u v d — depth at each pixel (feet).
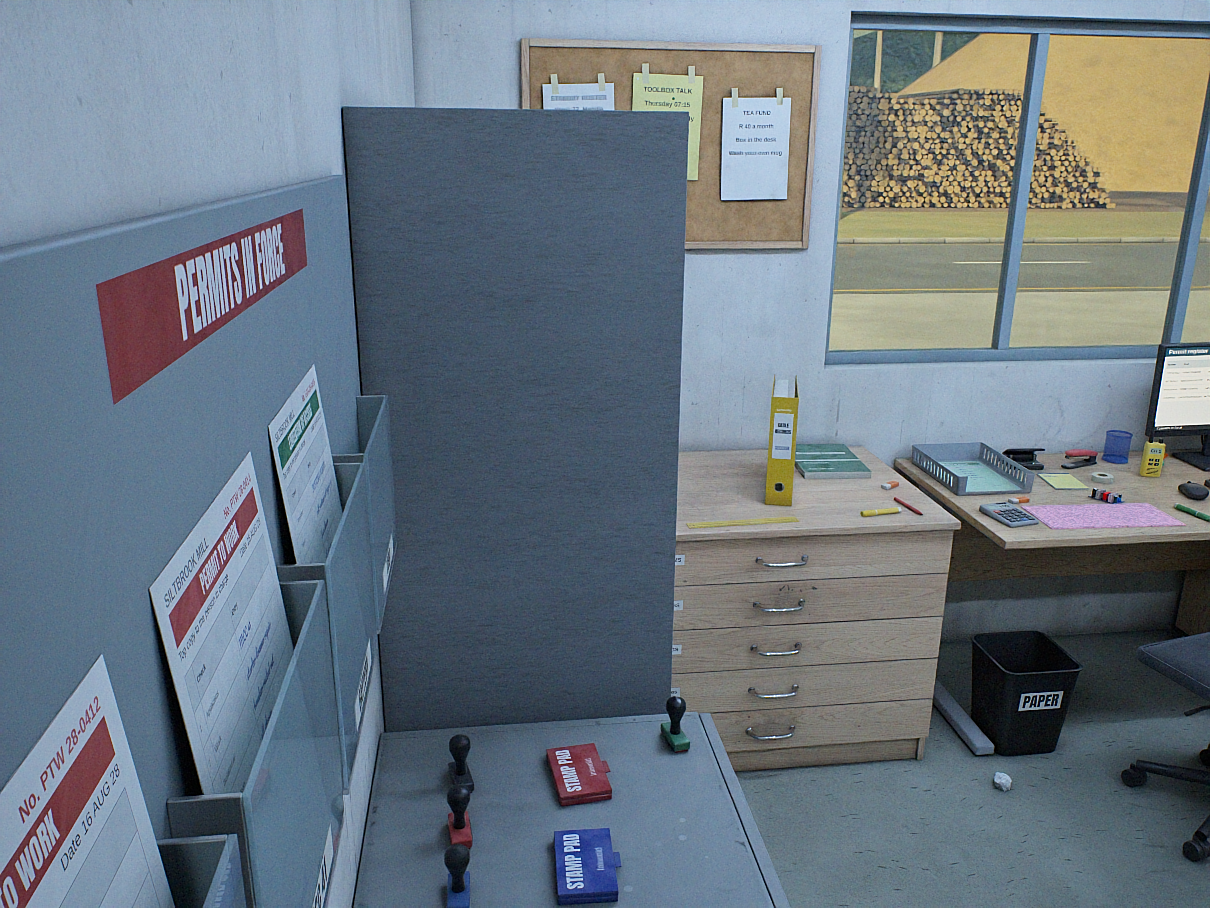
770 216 10.058
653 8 9.362
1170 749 9.859
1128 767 9.564
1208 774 8.880
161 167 1.719
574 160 4.254
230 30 2.244
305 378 2.786
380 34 5.972
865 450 10.847
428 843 4.010
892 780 9.331
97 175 1.427
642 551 4.856
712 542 8.559
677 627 8.765
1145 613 12.235
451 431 4.543
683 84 9.527
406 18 8.456
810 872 8.135
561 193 4.289
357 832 3.897
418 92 9.304
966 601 11.829
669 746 4.674
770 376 10.633
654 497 4.779
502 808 4.226
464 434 4.555
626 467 4.712
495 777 4.432
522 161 4.227
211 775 1.611
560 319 4.454
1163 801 9.069
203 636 1.658
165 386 1.561
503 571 4.788
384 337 4.372
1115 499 9.716
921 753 9.624
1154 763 9.148
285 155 2.851
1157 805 9.012
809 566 8.760
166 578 1.523
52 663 1.127
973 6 9.755
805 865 8.214
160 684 1.493
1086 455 10.881
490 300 4.386
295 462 2.522
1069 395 11.187
